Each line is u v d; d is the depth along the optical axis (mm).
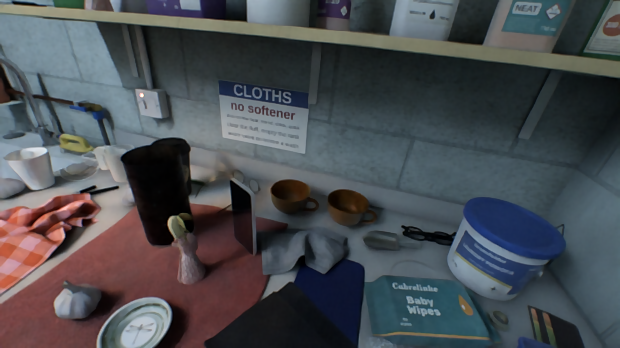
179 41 688
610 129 498
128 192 617
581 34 458
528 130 548
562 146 548
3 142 958
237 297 443
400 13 393
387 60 569
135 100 825
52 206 571
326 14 447
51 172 670
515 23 367
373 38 350
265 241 554
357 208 679
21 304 392
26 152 654
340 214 602
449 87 559
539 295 506
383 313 409
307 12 419
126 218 592
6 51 891
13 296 402
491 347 406
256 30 389
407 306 403
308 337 391
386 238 606
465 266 499
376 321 406
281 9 389
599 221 481
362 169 710
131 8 538
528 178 598
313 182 755
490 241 444
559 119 528
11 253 453
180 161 490
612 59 368
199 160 842
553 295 508
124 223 577
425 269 542
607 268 446
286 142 734
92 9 487
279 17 394
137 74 769
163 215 490
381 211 718
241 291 454
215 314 412
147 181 447
